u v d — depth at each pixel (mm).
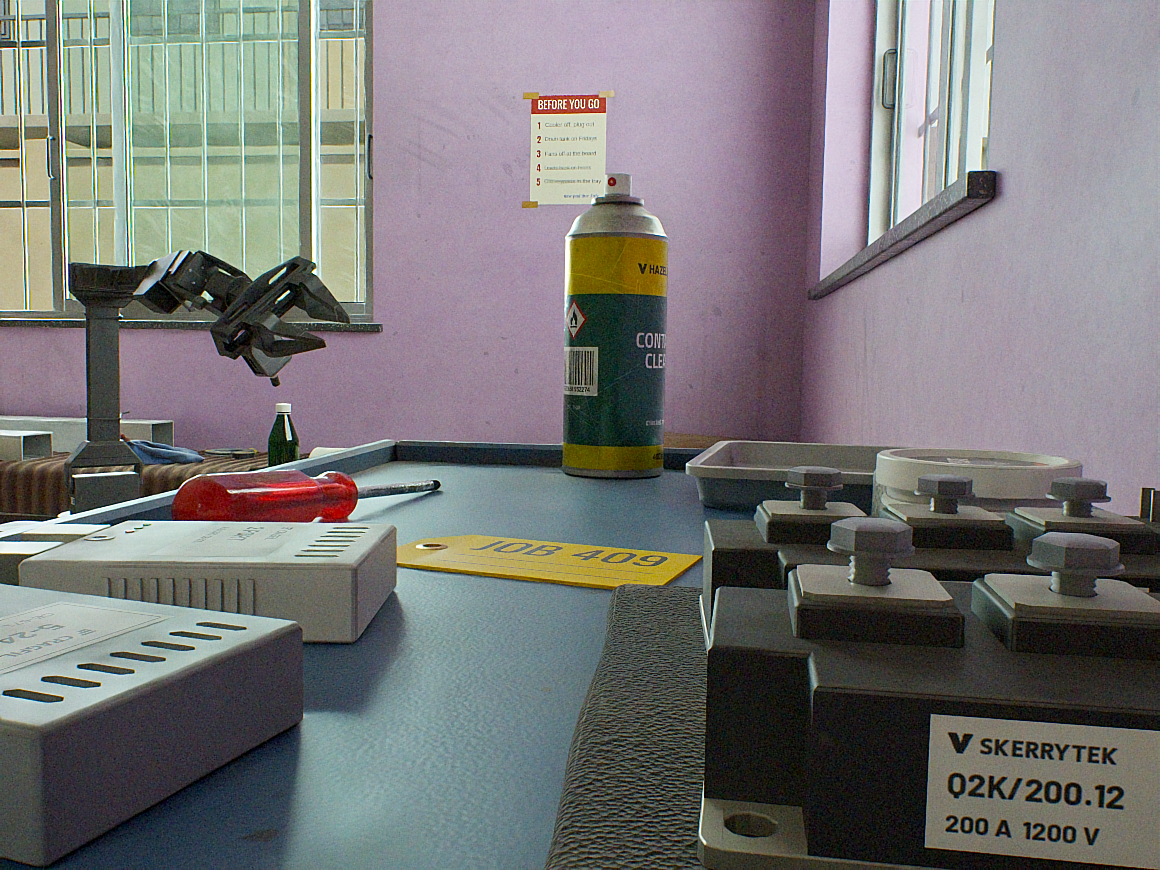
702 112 2627
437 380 2783
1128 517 220
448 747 183
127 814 151
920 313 1151
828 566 152
